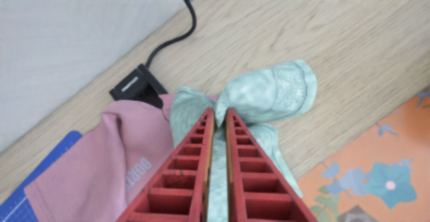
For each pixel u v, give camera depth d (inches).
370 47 10.85
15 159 13.93
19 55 10.24
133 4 11.51
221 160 7.25
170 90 12.62
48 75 11.95
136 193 11.46
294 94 6.68
